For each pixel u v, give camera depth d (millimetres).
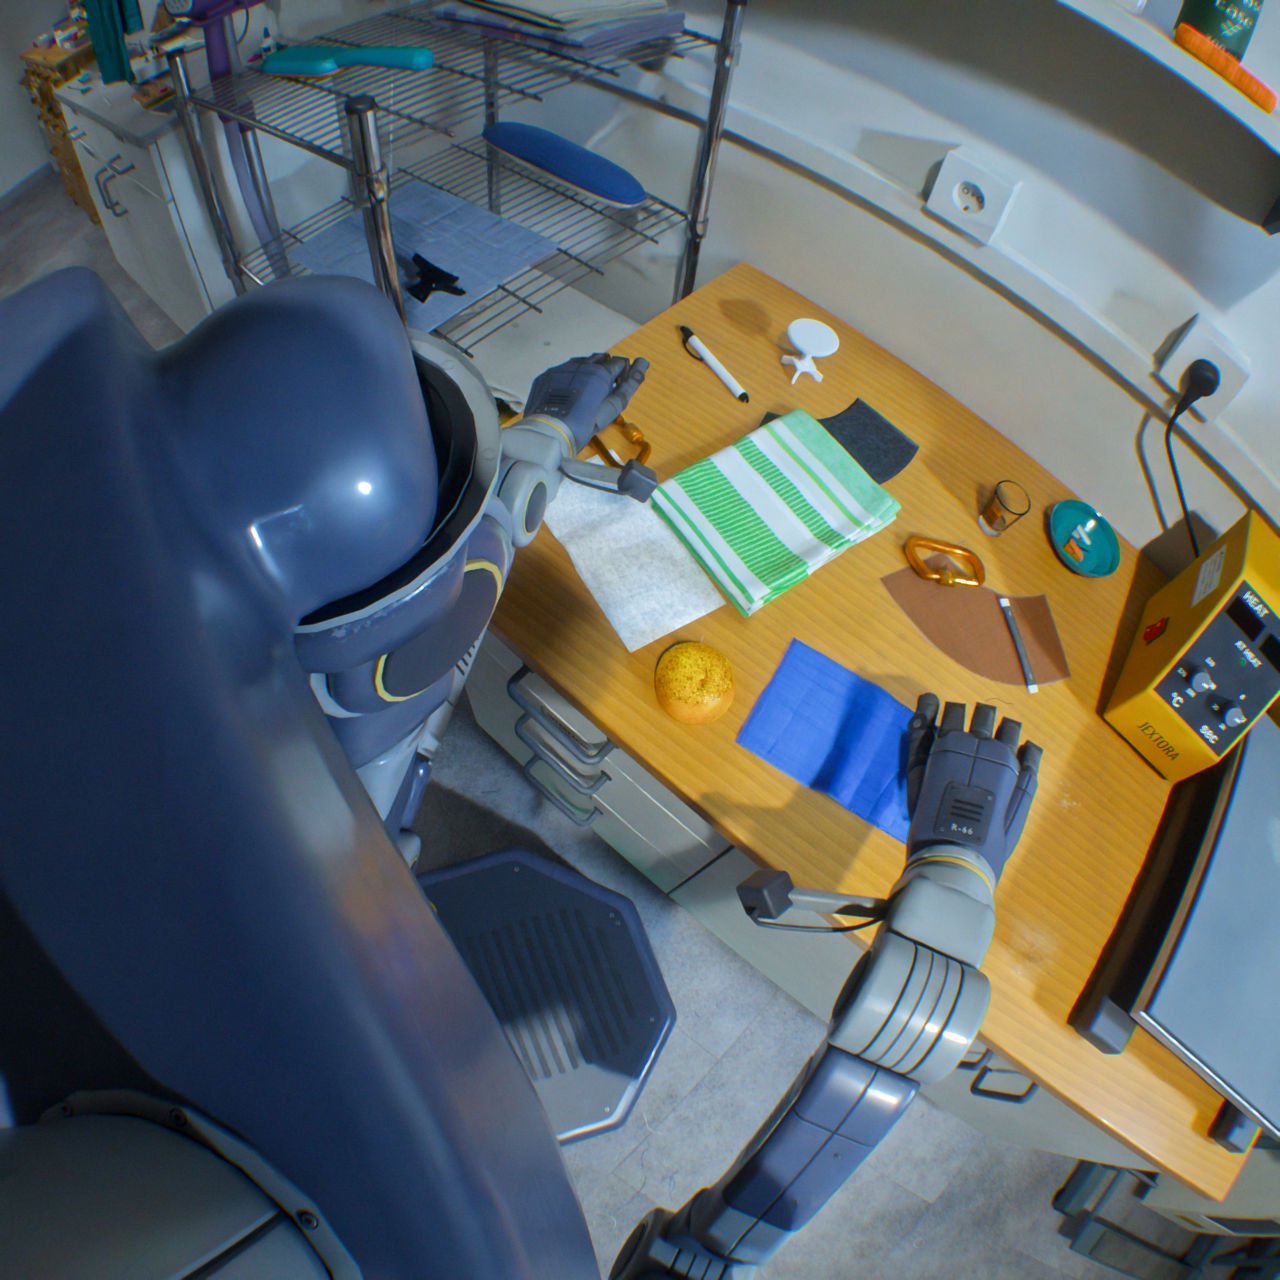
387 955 114
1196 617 581
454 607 259
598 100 928
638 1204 1068
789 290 960
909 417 868
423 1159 84
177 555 131
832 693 692
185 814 100
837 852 625
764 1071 1206
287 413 170
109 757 102
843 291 916
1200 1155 463
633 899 1346
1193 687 567
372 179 486
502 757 1449
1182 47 272
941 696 701
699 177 860
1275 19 240
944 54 566
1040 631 744
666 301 1169
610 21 616
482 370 1108
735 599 718
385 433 184
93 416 135
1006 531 803
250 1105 81
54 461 128
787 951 949
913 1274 983
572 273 1274
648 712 671
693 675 651
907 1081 303
